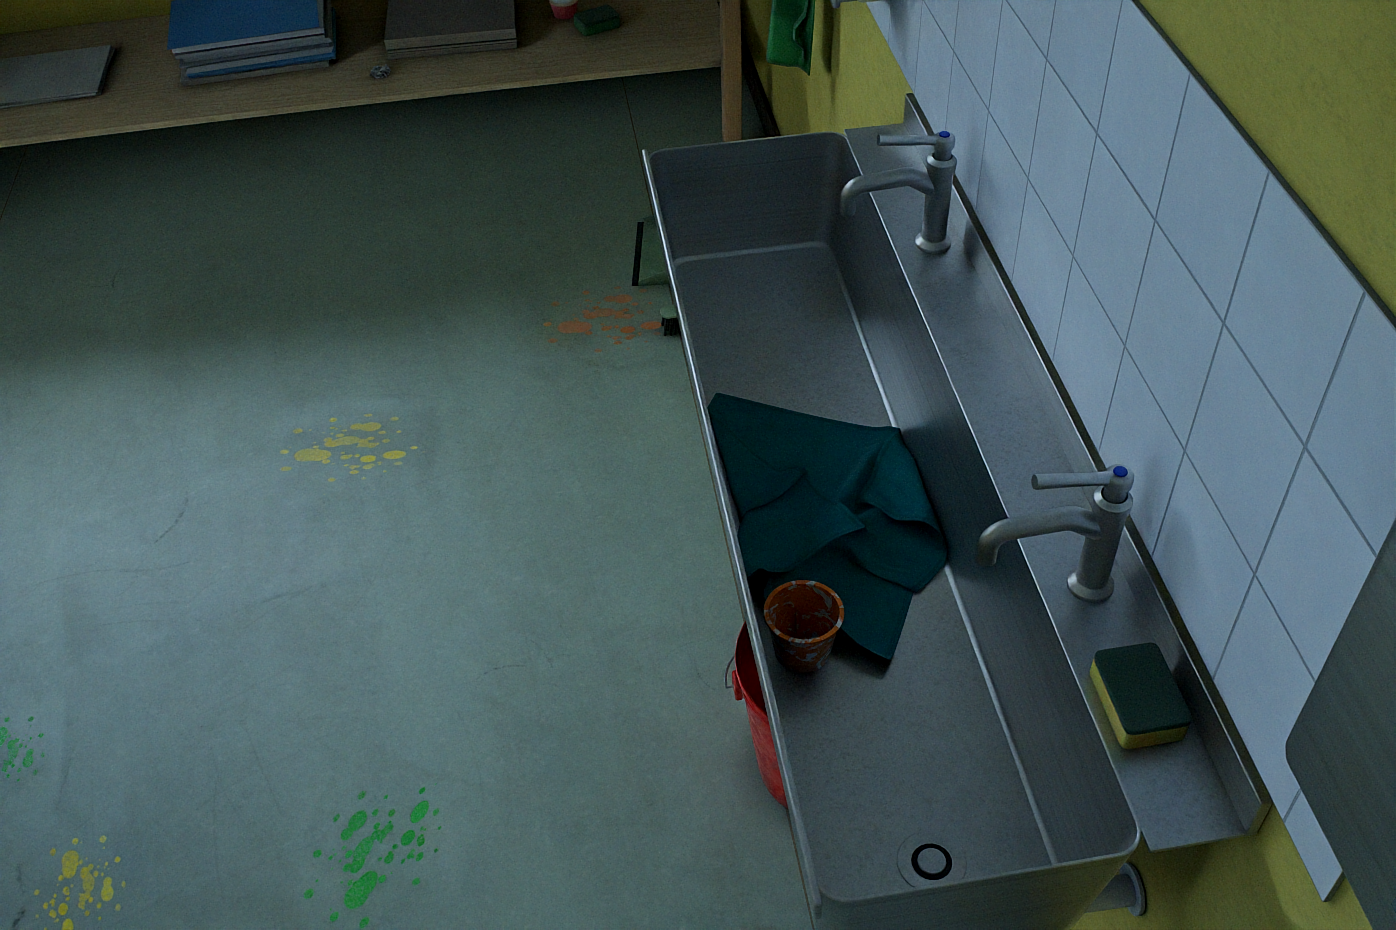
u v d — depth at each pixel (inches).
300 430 102.76
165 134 133.12
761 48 127.99
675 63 122.62
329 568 93.08
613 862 77.16
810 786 57.64
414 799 80.30
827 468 70.70
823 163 80.98
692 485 97.73
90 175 128.39
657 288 113.72
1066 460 60.47
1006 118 63.14
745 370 76.26
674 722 83.69
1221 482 46.53
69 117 119.32
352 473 99.42
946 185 68.67
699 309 80.14
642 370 106.55
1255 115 41.53
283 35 121.03
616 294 113.30
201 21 122.99
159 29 130.35
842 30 94.49
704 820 78.90
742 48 136.50
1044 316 61.69
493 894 75.93
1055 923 51.44
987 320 67.37
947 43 70.44
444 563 93.15
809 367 76.31
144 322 112.44
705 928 74.23
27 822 79.64
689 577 91.76
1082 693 51.80
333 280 115.69
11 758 82.79
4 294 115.73
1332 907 42.92
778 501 69.09
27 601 91.62
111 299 114.77
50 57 126.02
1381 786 29.99
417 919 74.96
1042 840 55.55
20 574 93.34
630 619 89.38
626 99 135.13
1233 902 50.20
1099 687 51.37
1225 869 50.57
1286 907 46.05
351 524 95.90
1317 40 37.60
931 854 55.12
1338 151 37.37
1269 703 45.03
